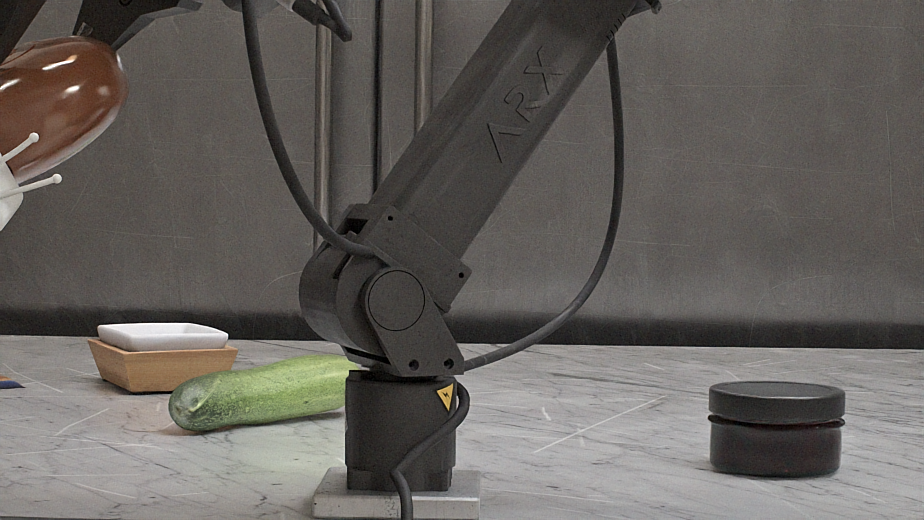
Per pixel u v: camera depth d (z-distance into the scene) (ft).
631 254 6.584
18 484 3.160
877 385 4.918
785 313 6.578
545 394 4.630
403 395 2.932
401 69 6.574
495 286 6.606
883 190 6.543
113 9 3.042
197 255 6.634
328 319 2.917
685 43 6.537
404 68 6.574
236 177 6.614
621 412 4.292
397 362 2.878
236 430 3.892
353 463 2.978
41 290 6.659
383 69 6.577
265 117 2.536
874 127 6.532
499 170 2.992
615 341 6.603
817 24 6.519
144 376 4.461
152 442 3.694
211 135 6.609
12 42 2.790
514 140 3.001
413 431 2.938
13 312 6.667
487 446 3.721
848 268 6.562
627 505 3.064
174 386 4.510
